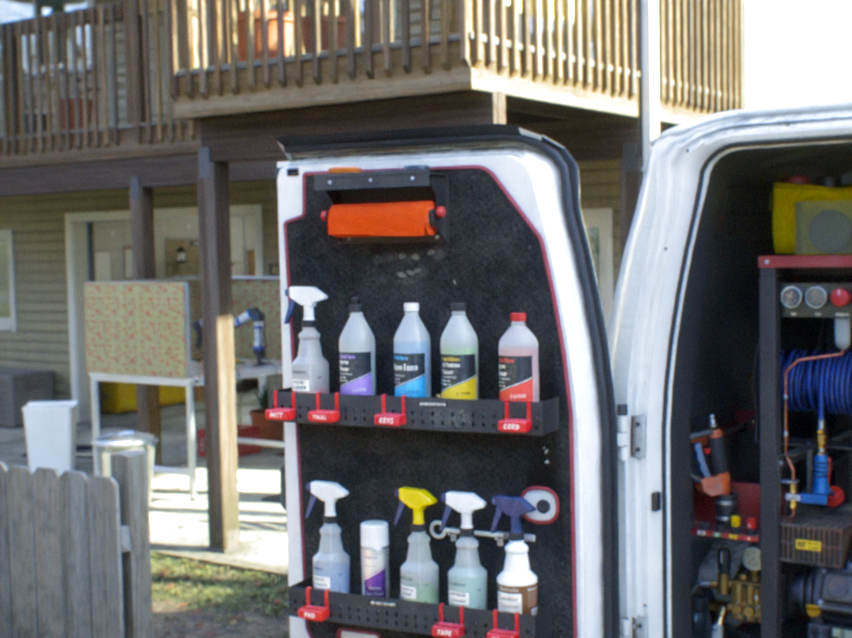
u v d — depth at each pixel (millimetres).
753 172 3358
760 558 3159
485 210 2898
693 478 3132
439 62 6238
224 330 7506
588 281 2875
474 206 2909
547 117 8465
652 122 7698
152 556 7631
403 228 2892
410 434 3022
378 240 3023
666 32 8014
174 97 7245
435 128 2916
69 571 4328
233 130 7308
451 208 2936
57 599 4373
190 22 7150
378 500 3073
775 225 3077
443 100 6481
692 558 3488
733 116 2882
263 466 10534
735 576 3294
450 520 2989
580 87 7080
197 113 7182
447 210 2937
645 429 2953
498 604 2861
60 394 13621
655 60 7712
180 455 11183
